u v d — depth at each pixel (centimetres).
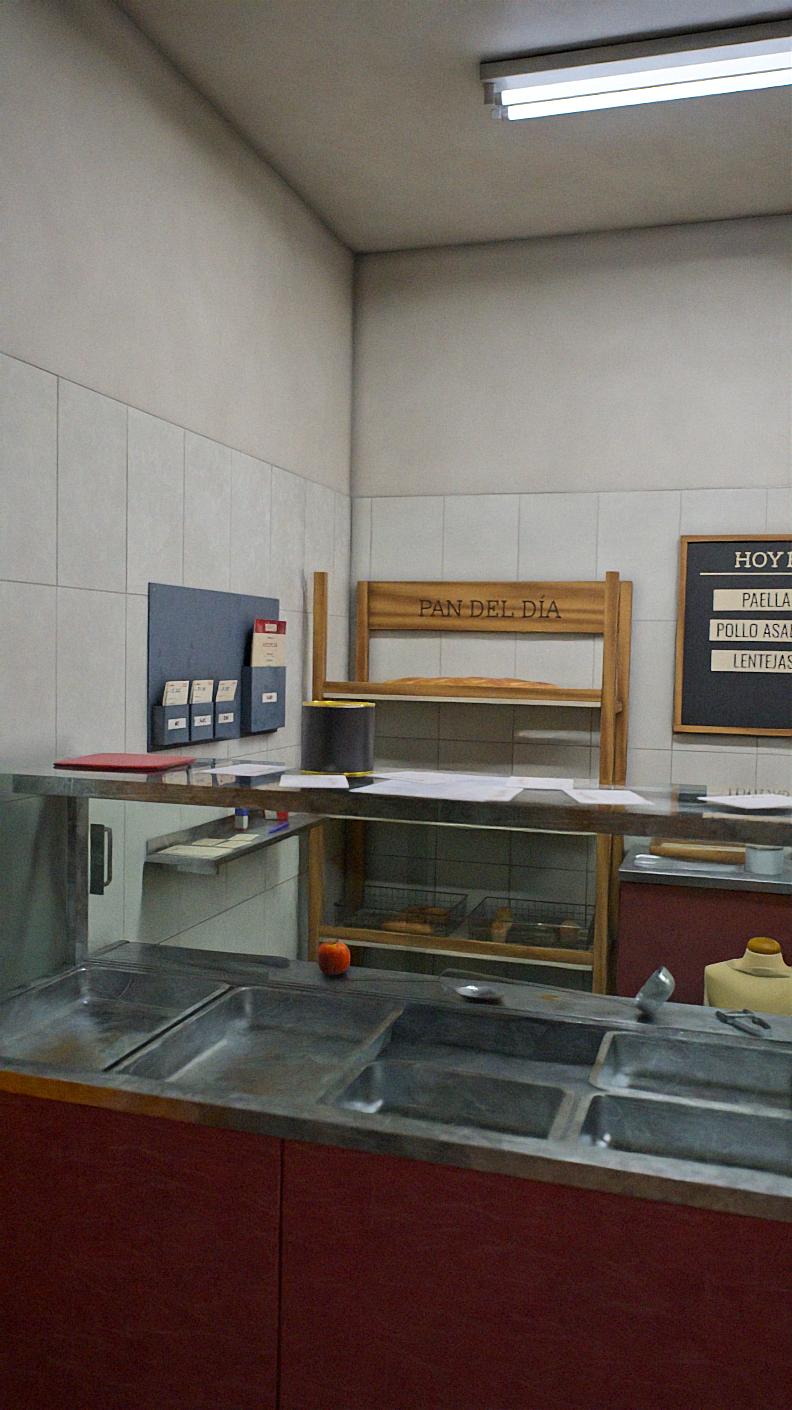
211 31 232.8
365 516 365.2
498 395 350.6
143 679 242.4
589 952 306.6
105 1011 205.2
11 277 195.4
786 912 289.2
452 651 358.3
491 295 349.8
